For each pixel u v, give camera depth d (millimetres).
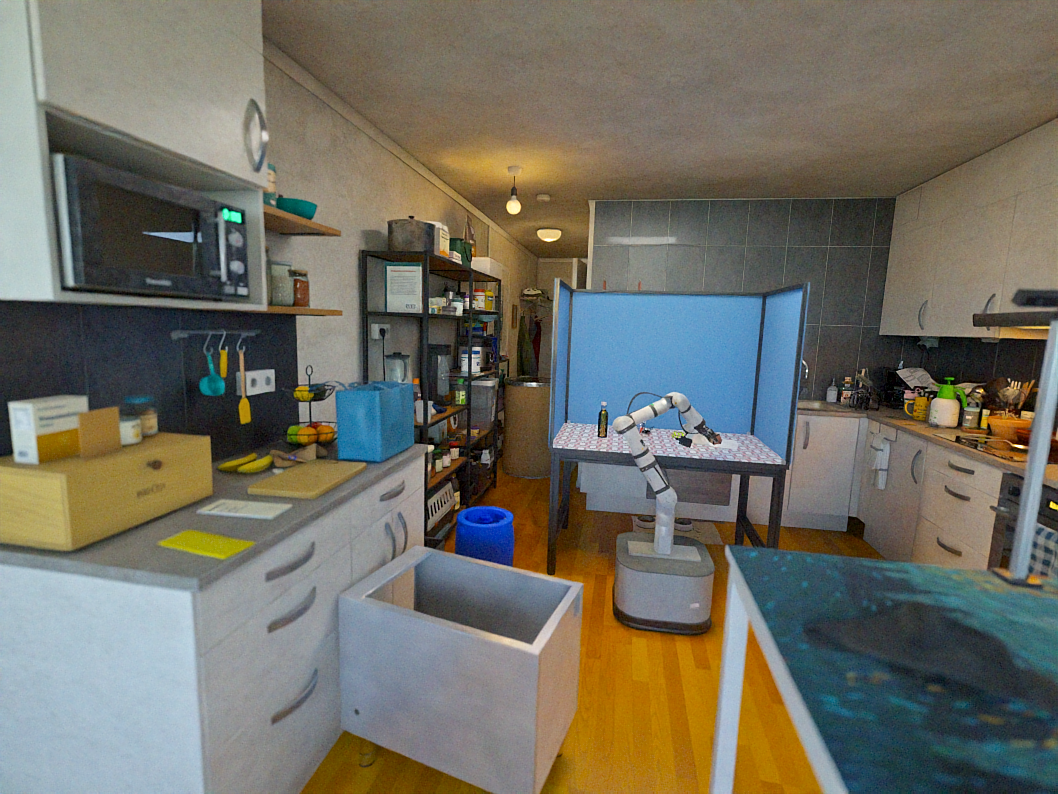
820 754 630
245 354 1922
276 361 2096
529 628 1752
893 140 2709
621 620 2446
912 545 2875
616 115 2508
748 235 4001
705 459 2660
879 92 2183
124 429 1285
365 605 1497
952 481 2563
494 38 1869
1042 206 2425
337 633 1563
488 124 2674
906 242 3604
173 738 1066
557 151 3052
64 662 1095
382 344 3024
